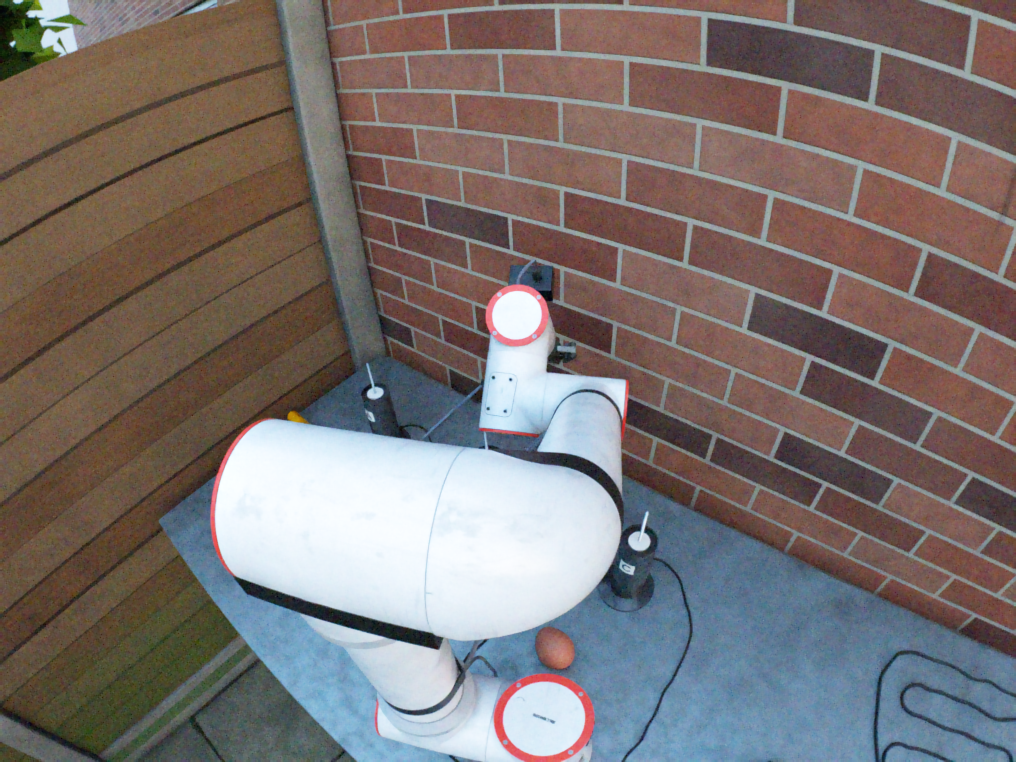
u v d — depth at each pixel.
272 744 1.271
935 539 0.660
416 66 0.873
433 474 0.277
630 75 0.649
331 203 1.162
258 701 1.385
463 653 0.792
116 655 1.043
